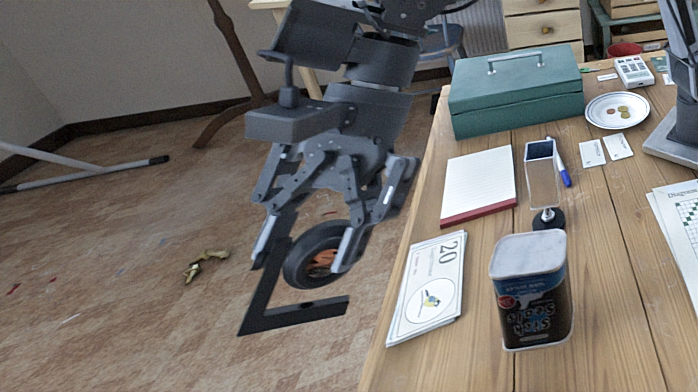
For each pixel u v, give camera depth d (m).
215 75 2.311
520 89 0.843
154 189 1.904
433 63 2.608
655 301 0.549
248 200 1.811
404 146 2.062
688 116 0.764
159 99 2.287
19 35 2.076
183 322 1.404
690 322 0.527
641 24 2.871
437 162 0.789
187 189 1.890
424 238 0.644
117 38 2.158
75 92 2.195
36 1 2.048
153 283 1.527
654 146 0.782
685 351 0.500
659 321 0.528
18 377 1.335
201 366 1.294
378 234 1.620
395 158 0.455
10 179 2.020
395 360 0.506
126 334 1.395
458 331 0.527
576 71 0.904
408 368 0.498
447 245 0.624
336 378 1.229
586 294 0.558
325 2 0.430
